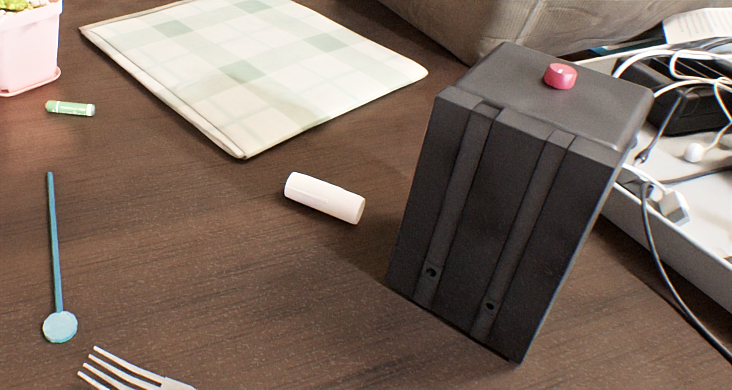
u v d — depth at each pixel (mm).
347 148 536
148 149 523
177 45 663
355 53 666
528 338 347
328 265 421
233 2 767
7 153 510
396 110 591
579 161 293
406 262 387
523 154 311
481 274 353
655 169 507
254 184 490
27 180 482
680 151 530
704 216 460
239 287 402
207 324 377
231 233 443
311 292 401
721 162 519
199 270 413
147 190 478
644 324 391
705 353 374
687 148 514
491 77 351
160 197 472
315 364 357
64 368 348
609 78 355
